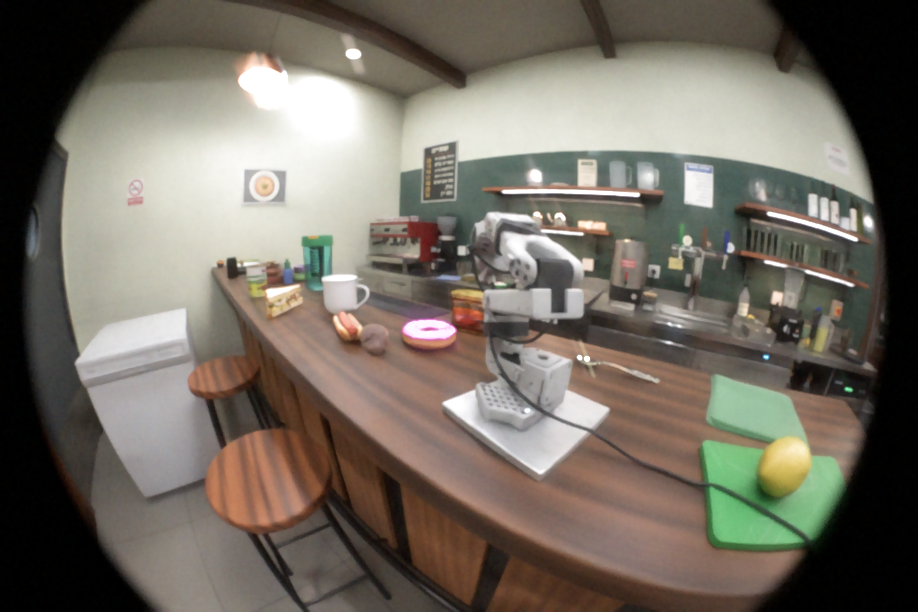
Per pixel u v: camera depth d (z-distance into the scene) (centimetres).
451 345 54.0
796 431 17.1
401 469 24.7
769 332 91.8
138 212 114.5
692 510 14.7
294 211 224.8
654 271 163.7
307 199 232.2
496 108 221.8
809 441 14.4
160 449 74.7
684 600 7.7
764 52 62.6
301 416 114.1
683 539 12.3
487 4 125.1
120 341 67.7
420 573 78.0
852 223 47.7
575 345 54.7
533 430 27.6
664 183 152.9
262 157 187.5
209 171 154.5
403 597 66.9
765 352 86.7
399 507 70.6
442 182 275.5
